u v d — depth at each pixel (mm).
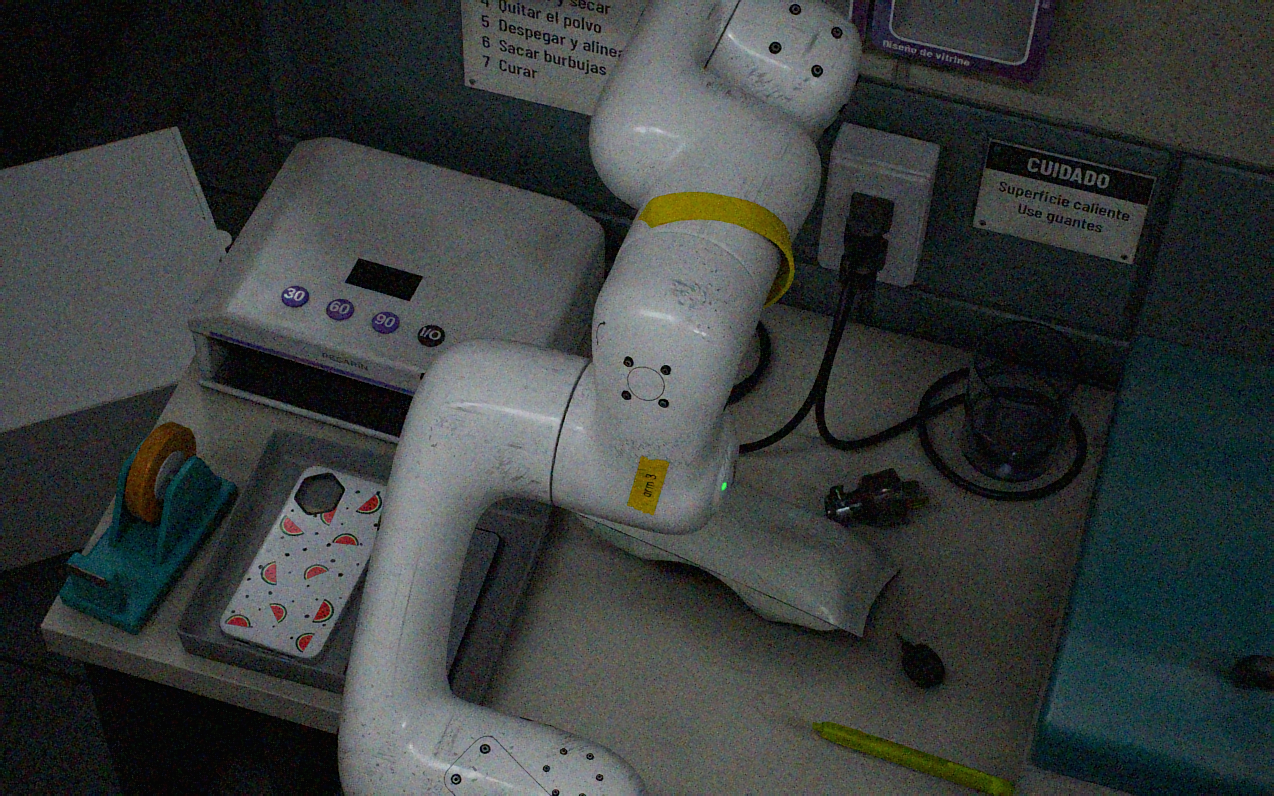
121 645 1646
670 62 1223
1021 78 1558
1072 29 1571
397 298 1722
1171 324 1752
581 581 1690
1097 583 1450
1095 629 1428
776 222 1191
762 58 1271
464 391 1207
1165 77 1578
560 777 1228
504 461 1207
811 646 1660
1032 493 1742
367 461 1728
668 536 1617
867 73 1655
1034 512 1739
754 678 1642
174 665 1637
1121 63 1580
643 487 1187
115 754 1852
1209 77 1566
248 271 1735
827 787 1589
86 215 2855
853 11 1557
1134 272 1723
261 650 1637
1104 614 1435
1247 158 1609
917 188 1668
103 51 3388
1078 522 1734
